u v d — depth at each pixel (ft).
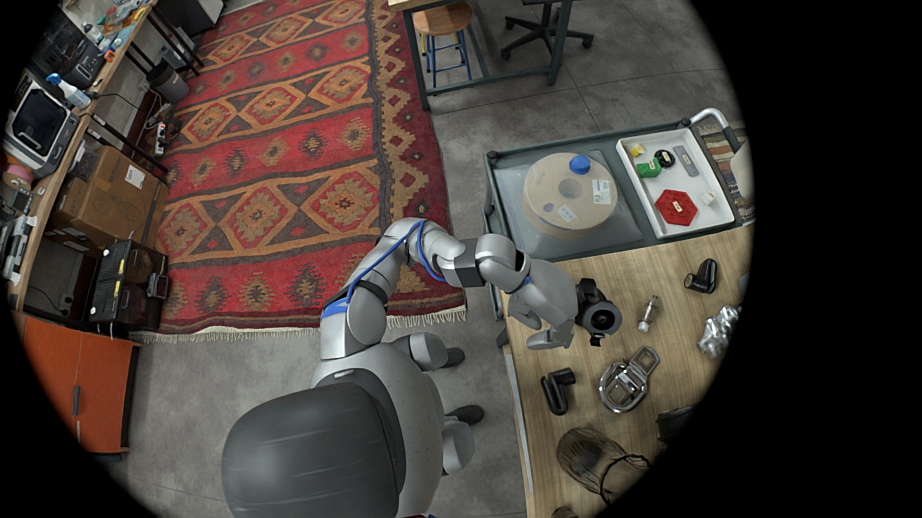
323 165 6.654
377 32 8.217
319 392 0.771
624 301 1.752
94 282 6.927
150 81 8.462
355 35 8.409
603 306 1.498
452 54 7.194
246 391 4.986
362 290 1.469
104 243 6.285
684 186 2.309
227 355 5.344
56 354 4.138
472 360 4.409
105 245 6.373
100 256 6.915
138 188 6.723
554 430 1.569
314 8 9.620
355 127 6.898
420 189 5.819
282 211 6.388
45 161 4.894
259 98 8.218
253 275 5.896
